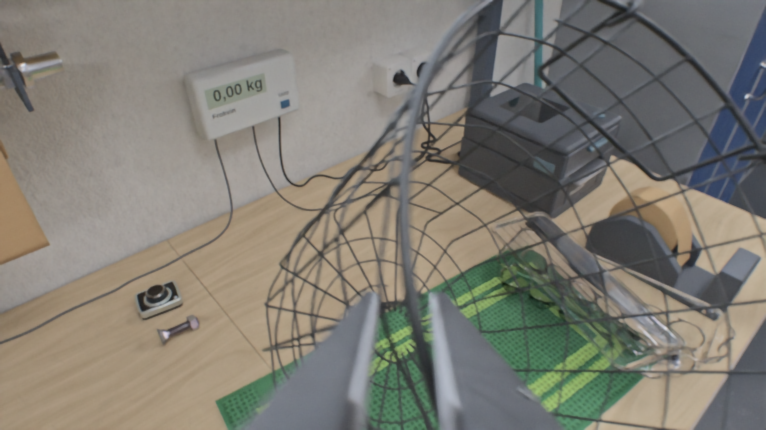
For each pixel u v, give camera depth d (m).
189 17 0.761
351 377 0.105
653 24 0.277
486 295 0.785
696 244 0.796
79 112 0.720
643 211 0.779
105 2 0.676
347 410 0.093
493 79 1.382
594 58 1.424
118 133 0.772
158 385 0.662
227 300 0.785
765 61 1.339
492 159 0.965
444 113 1.306
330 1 0.916
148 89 0.771
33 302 0.783
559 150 0.838
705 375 0.665
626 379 0.659
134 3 0.701
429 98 1.236
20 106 0.666
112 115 0.753
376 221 0.943
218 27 0.799
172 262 0.852
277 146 0.992
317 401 0.093
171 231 0.919
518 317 0.748
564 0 1.420
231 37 0.822
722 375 0.664
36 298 0.790
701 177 1.470
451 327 0.133
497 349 0.702
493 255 0.864
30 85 0.536
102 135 0.757
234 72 0.797
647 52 1.304
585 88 1.484
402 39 1.082
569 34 1.452
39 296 0.807
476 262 0.850
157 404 0.639
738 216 0.945
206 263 0.854
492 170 0.977
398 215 0.152
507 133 0.910
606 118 0.916
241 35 0.832
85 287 0.810
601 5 1.345
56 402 0.641
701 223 0.929
